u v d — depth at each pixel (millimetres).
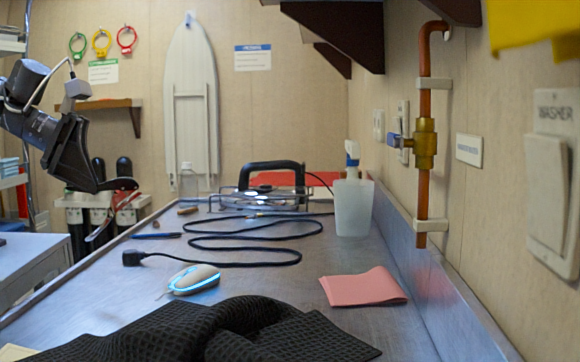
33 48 2616
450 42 539
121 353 468
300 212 1271
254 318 580
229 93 2585
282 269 828
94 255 869
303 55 2520
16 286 702
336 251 928
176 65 2538
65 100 673
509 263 369
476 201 465
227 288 739
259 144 2623
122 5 2536
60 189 2762
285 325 576
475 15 414
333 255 903
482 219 445
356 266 835
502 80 379
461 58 499
